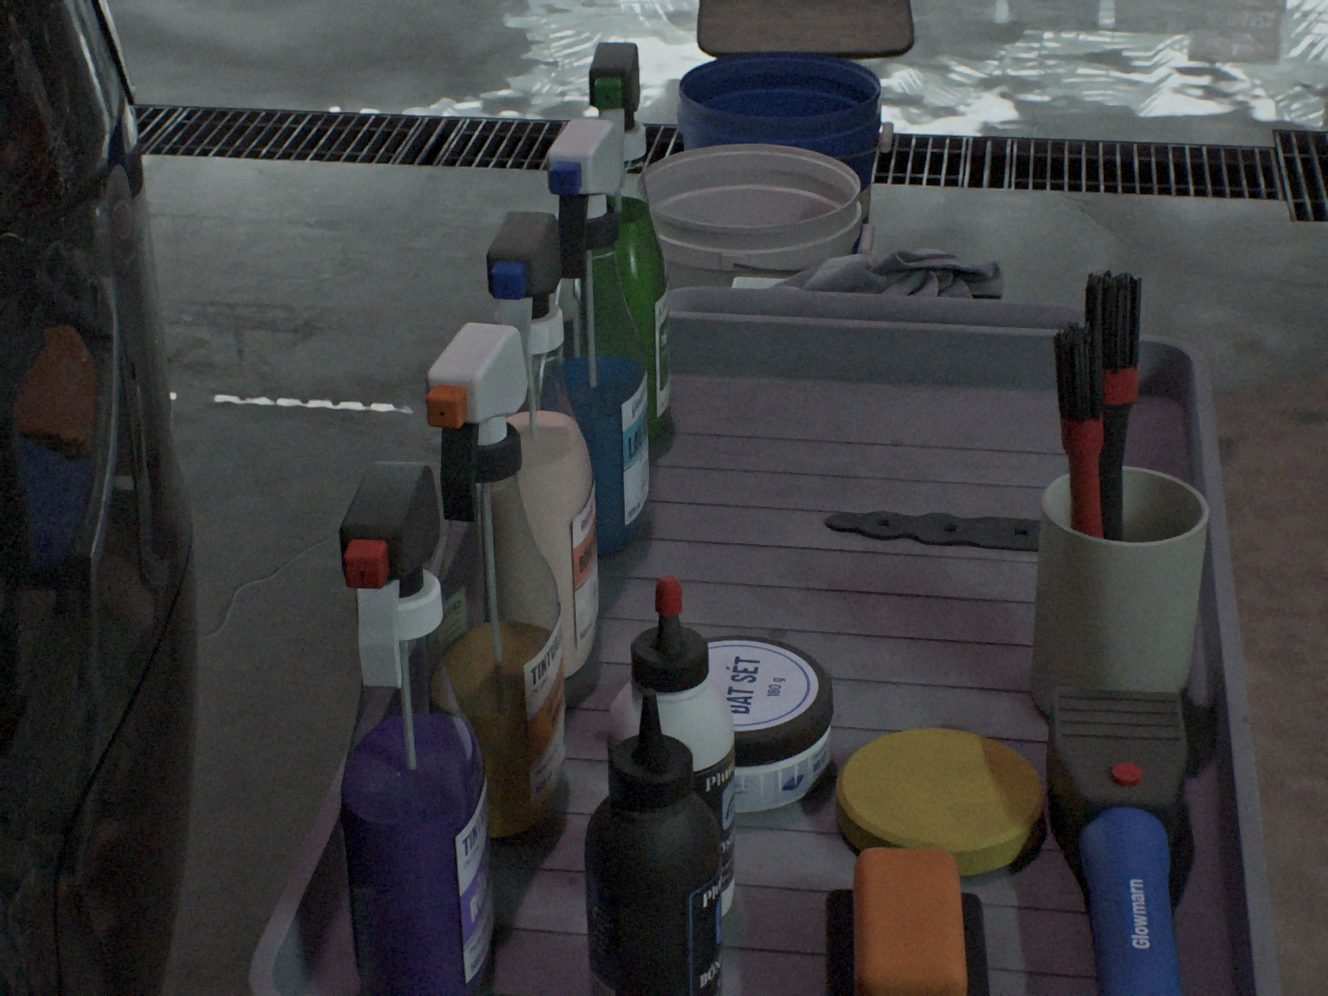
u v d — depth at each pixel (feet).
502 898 3.643
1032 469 4.821
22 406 3.818
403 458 10.674
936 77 15.057
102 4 4.377
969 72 15.131
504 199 13.367
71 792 4.181
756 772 3.781
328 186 13.581
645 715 3.123
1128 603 3.849
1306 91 14.724
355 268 12.549
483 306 12.101
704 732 3.403
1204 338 11.641
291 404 11.163
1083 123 14.290
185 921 7.851
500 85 15.050
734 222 10.916
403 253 12.715
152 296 4.640
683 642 3.400
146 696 4.610
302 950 3.450
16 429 3.799
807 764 3.826
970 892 3.518
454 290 12.281
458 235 12.921
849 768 3.814
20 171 3.838
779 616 4.344
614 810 3.181
